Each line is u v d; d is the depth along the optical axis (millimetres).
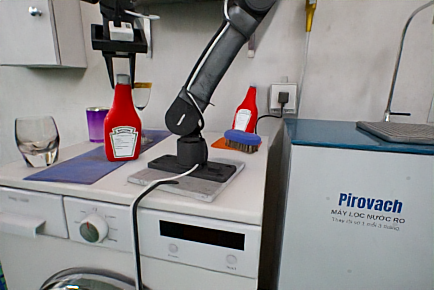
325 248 574
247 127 794
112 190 412
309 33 738
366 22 739
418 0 696
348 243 557
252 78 863
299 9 774
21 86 1126
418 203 499
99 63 997
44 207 449
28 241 491
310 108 840
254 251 362
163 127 998
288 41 805
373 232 536
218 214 364
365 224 536
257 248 360
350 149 506
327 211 550
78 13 946
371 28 740
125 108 507
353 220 540
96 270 476
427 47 718
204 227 373
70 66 942
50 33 846
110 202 417
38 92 1110
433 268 524
